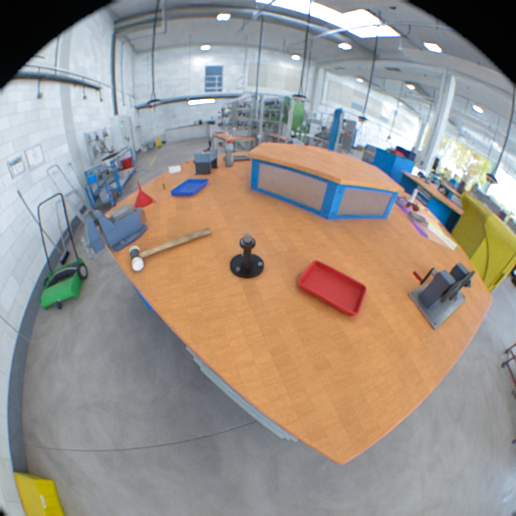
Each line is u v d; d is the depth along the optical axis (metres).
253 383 0.403
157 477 0.766
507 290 2.398
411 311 0.556
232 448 0.956
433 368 0.425
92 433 0.833
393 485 0.734
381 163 4.130
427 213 1.304
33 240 1.276
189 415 1.056
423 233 0.976
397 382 0.406
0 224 0.649
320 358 0.447
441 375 0.409
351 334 0.492
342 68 6.052
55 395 0.904
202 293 0.545
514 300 2.203
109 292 1.593
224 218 0.807
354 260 0.690
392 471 0.807
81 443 0.757
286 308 0.532
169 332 1.406
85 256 1.918
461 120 4.395
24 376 0.876
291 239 0.735
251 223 0.790
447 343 0.478
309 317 0.518
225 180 1.135
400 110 9.080
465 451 0.731
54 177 1.509
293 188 0.878
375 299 0.576
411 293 0.596
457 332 0.508
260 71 6.218
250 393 0.389
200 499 0.721
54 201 1.641
